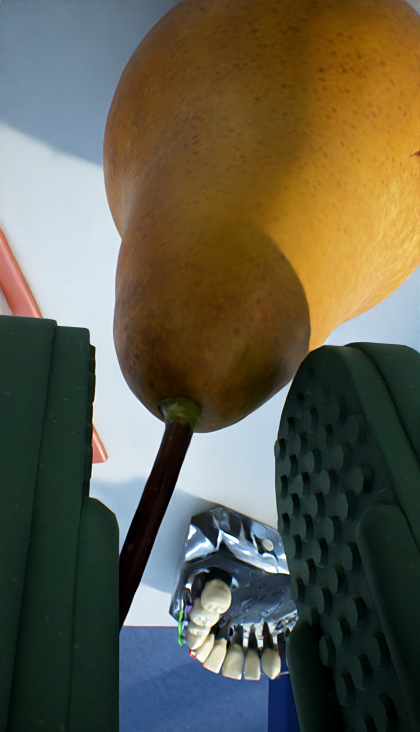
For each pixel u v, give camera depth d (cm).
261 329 7.2
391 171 9.7
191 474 23.4
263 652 25.4
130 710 233.8
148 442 22.6
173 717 233.8
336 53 9.4
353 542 5.8
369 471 5.6
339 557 6.1
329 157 8.7
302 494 7.0
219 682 214.8
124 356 7.4
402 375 6.1
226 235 7.5
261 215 7.7
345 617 5.9
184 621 23.6
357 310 12.0
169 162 8.8
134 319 7.3
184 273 7.2
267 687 213.7
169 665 211.2
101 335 20.0
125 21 14.5
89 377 5.6
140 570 5.7
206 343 6.8
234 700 221.4
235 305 7.1
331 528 6.1
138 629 199.5
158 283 7.3
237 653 25.4
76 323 19.8
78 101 15.7
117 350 7.7
